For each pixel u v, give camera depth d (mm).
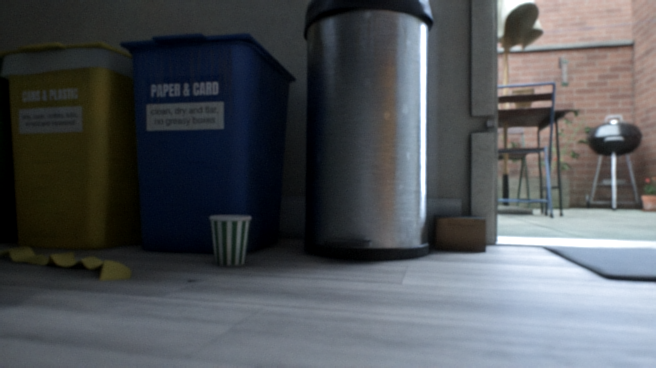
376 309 515
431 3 1260
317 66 965
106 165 1027
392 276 724
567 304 548
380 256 893
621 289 640
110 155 1037
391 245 902
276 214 1190
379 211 898
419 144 950
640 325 461
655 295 603
